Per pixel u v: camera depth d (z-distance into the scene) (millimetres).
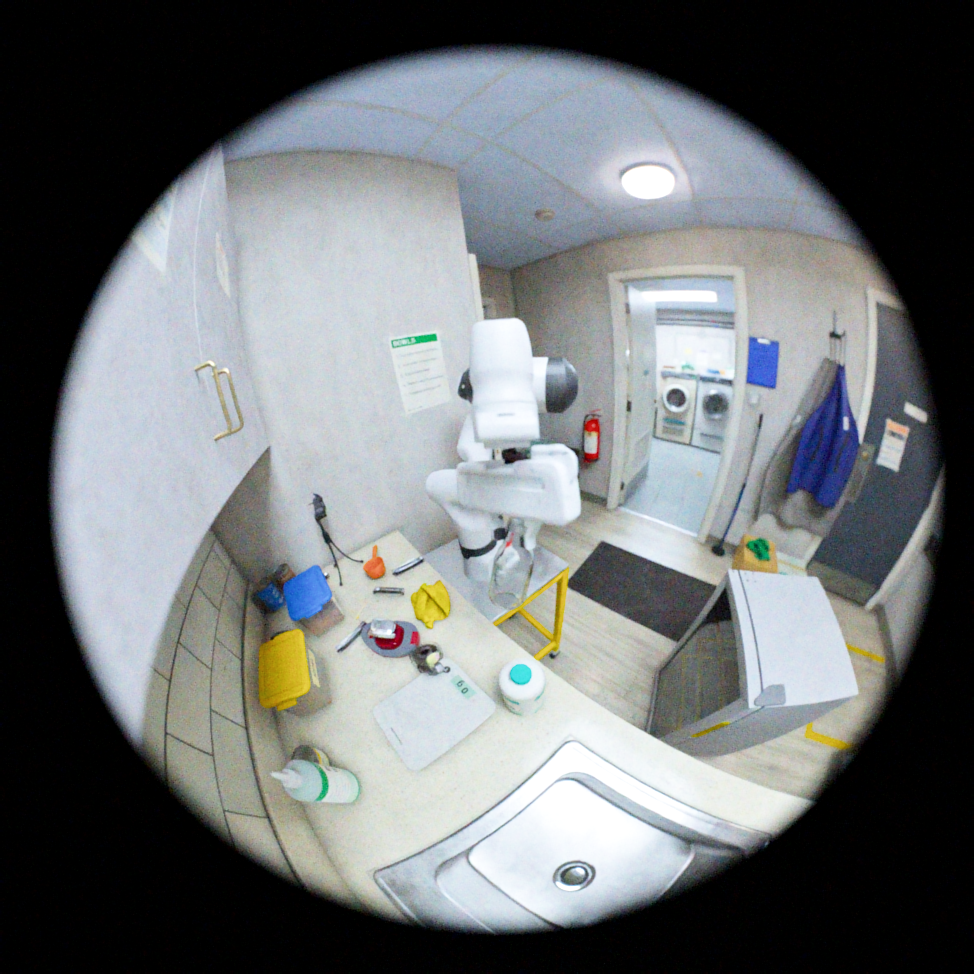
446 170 521
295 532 700
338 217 422
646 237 1057
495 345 276
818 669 194
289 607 485
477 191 734
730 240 659
